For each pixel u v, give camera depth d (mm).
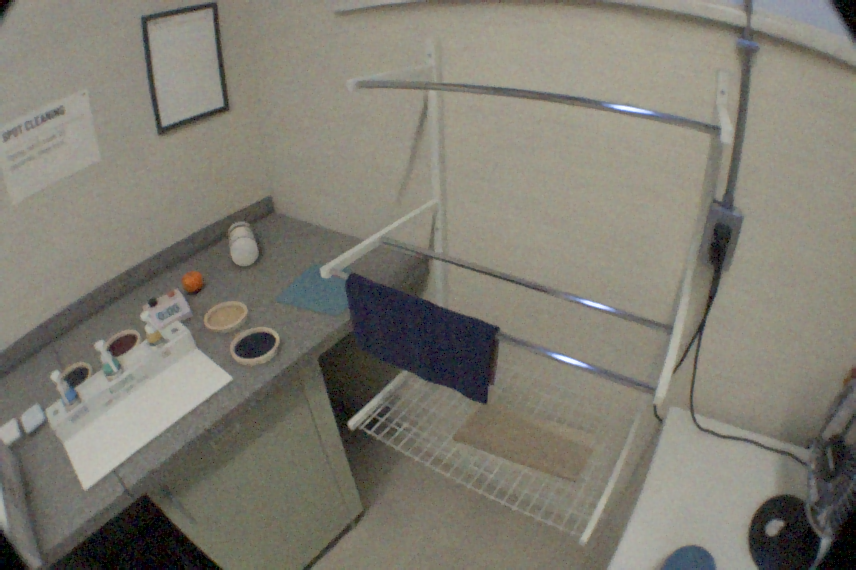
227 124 1249
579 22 677
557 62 744
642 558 572
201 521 760
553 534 1298
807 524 442
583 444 901
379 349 807
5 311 758
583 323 987
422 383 1479
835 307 569
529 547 1266
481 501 1453
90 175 916
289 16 1066
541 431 946
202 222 1283
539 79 783
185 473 709
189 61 1052
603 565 640
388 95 1014
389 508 1447
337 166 1235
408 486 1530
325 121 1179
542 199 909
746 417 795
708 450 739
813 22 459
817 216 543
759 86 526
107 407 699
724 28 517
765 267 655
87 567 813
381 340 788
